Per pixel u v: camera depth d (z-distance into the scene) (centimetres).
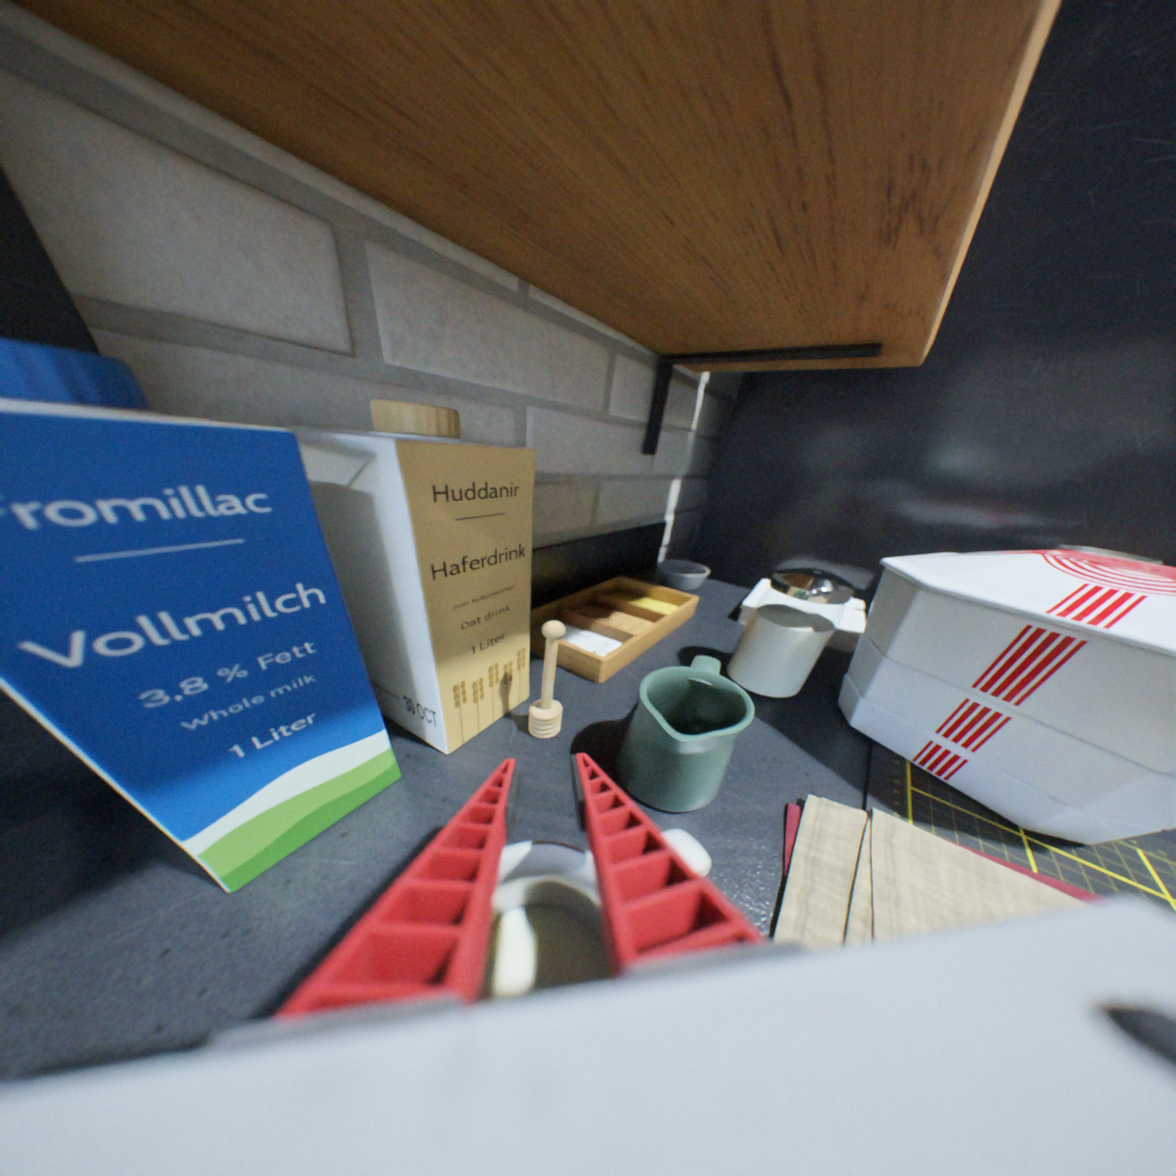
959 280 33.9
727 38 9.1
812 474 46.4
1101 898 15.9
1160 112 26.1
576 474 37.4
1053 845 19.3
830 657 37.1
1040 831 19.6
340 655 14.3
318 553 12.1
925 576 20.5
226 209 14.1
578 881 11.1
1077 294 30.8
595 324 30.7
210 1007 11.7
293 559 11.6
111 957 12.6
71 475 7.7
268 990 12.2
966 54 9.0
